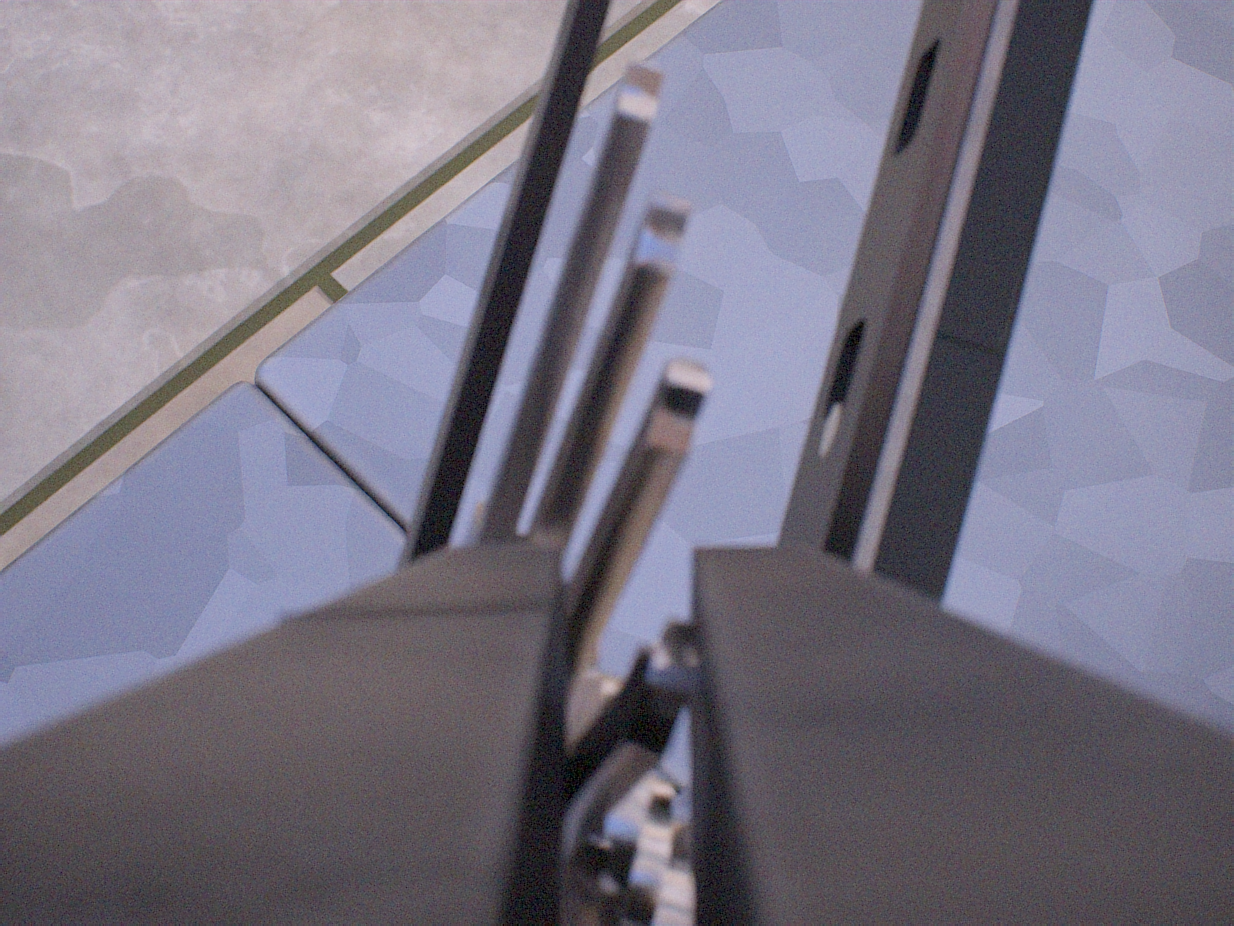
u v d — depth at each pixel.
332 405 0.360
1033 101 0.145
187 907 0.052
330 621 0.090
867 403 0.141
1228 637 0.345
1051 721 0.071
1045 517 0.354
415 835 0.058
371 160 1.435
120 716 0.072
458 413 0.138
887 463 0.140
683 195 0.379
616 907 0.114
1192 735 0.068
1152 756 0.066
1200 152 0.386
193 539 0.349
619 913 0.124
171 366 1.365
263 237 1.408
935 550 0.140
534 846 0.075
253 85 1.460
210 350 1.375
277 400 0.362
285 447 0.356
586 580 0.114
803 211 0.378
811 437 0.153
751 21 0.396
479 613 0.092
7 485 1.326
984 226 0.143
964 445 0.141
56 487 1.331
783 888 0.053
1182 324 0.370
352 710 0.074
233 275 1.395
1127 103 0.390
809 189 0.380
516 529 0.131
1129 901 0.051
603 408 0.118
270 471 0.354
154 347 1.371
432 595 0.097
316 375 0.362
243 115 1.449
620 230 0.376
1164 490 0.356
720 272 0.373
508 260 0.139
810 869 0.055
